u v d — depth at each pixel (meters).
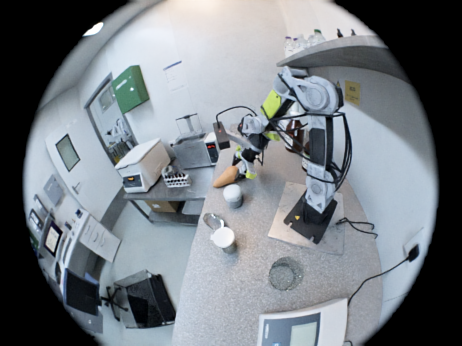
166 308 0.714
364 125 0.281
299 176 0.495
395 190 0.161
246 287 0.254
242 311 0.207
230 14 0.388
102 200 1.454
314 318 0.115
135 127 1.243
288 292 0.220
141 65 0.713
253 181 0.526
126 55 0.562
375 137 0.235
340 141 0.489
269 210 0.412
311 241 0.291
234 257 0.321
